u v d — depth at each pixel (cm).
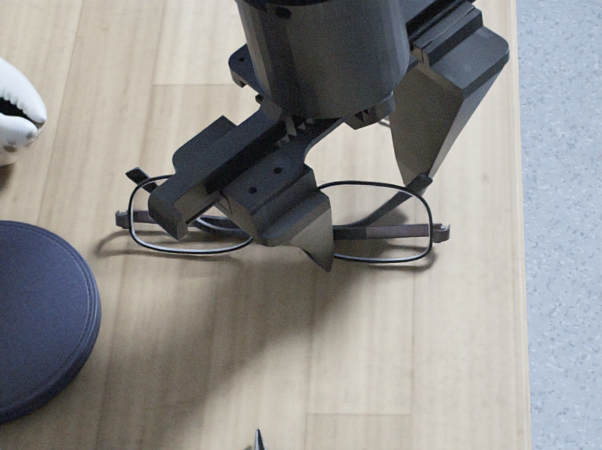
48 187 71.2
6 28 77.9
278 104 58.9
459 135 71.2
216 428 62.7
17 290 66.6
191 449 62.2
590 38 198.0
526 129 189.5
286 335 65.2
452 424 62.0
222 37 76.3
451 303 65.6
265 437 62.3
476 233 67.7
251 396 63.5
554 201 182.4
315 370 64.1
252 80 59.9
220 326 65.8
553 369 168.4
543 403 165.9
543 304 173.6
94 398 64.1
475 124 71.6
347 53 56.0
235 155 58.5
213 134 62.0
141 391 64.1
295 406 63.1
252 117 59.4
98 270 68.1
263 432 62.5
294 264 67.5
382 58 57.2
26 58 76.5
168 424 63.0
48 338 64.9
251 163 59.3
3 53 76.8
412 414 62.4
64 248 67.8
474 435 61.6
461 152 70.6
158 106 73.8
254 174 58.6
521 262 66.7
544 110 191.2
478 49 62.3
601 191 182.8
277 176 58.3
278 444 62.1
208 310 66.3
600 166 185.1
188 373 64.5
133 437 62.8
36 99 69.5
